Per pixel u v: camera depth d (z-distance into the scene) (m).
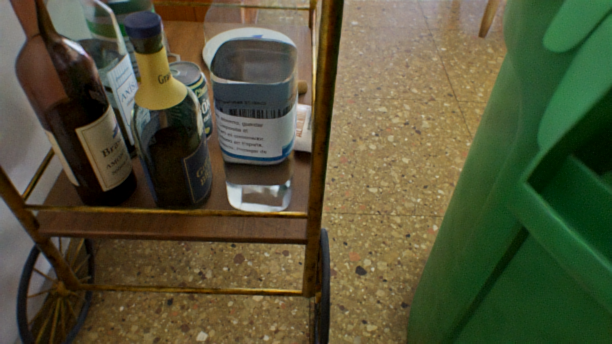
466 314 0.420
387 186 0.936
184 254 0.801
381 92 1.179
